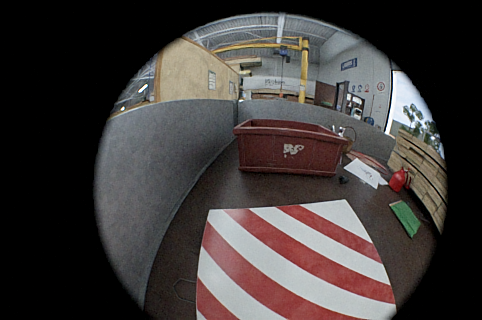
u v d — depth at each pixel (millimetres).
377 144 794
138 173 130
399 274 108
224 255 193
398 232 212
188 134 293
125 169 93
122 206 86
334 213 289
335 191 370
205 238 216
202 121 357
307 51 1445
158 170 192
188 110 256
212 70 1035
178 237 206
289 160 399
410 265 106
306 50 1410
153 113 129
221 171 433
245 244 217
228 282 153
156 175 187
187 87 749
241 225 252
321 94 2523
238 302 126
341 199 339
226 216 268
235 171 435
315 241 226
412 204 316
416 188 284
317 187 381
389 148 789
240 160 399
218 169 444
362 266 164
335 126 758
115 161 64
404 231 208
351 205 318
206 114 372
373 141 783
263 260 193
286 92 3395
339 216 280
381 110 1999
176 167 263
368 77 1803
